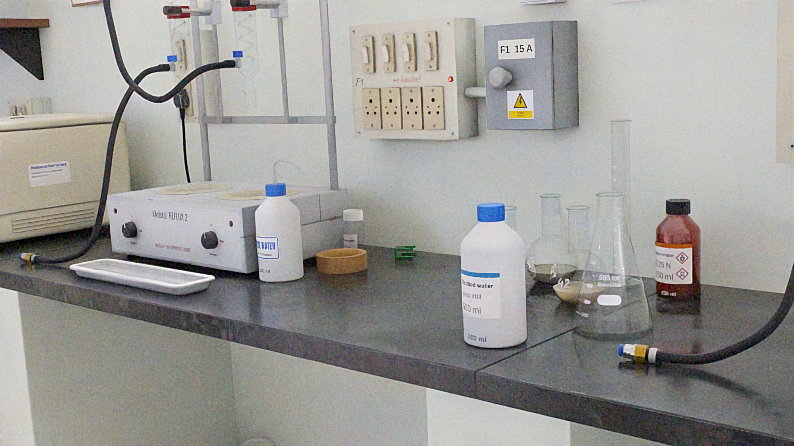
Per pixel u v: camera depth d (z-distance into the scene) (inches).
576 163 63.62
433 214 72.38
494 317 47.30
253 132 84.52
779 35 53.26
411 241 74.25
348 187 77.85
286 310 57.32
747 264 57.05
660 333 48.95
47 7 103.50
